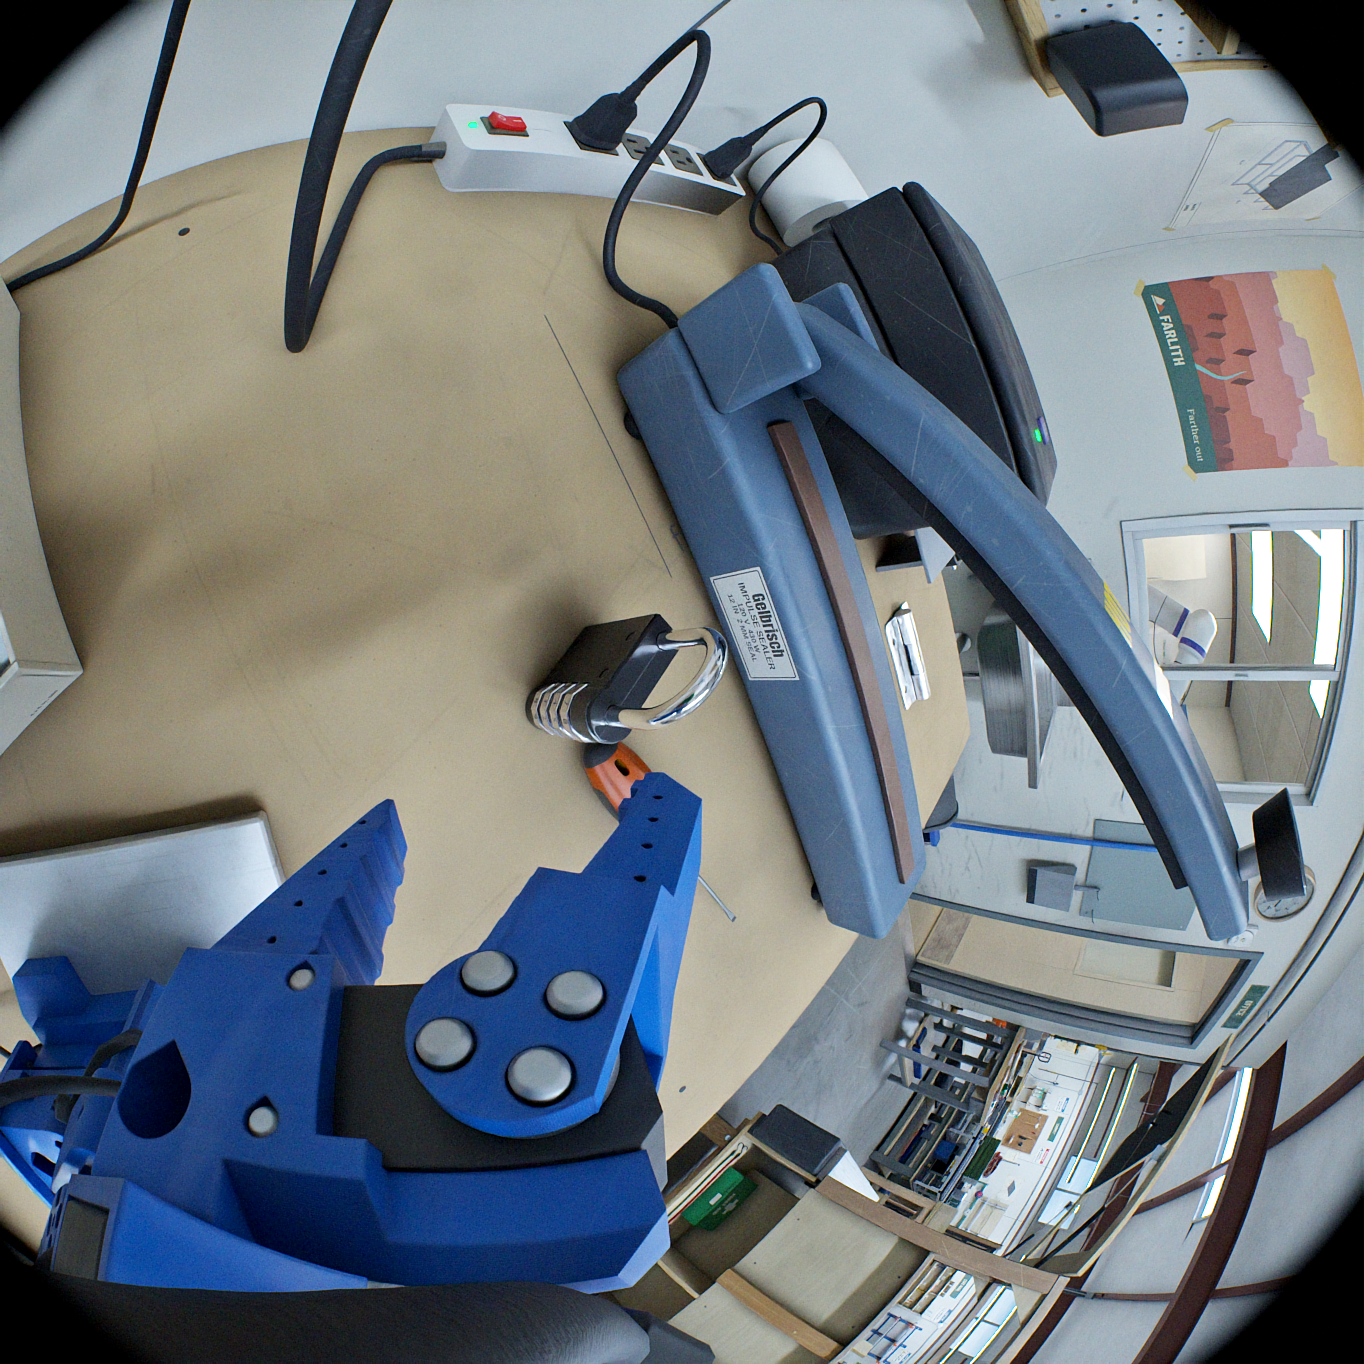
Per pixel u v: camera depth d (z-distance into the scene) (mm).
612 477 234
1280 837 89
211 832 116
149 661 111
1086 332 724
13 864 55
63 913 68
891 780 280
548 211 199
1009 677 1062
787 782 289
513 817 204
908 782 307
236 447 126
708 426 199
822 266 243
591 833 228
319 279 128
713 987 281
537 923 52
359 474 160
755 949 305
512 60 114
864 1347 1876
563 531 218
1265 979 718
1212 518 683
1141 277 515
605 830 233
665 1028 69
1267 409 415
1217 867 116
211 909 112
